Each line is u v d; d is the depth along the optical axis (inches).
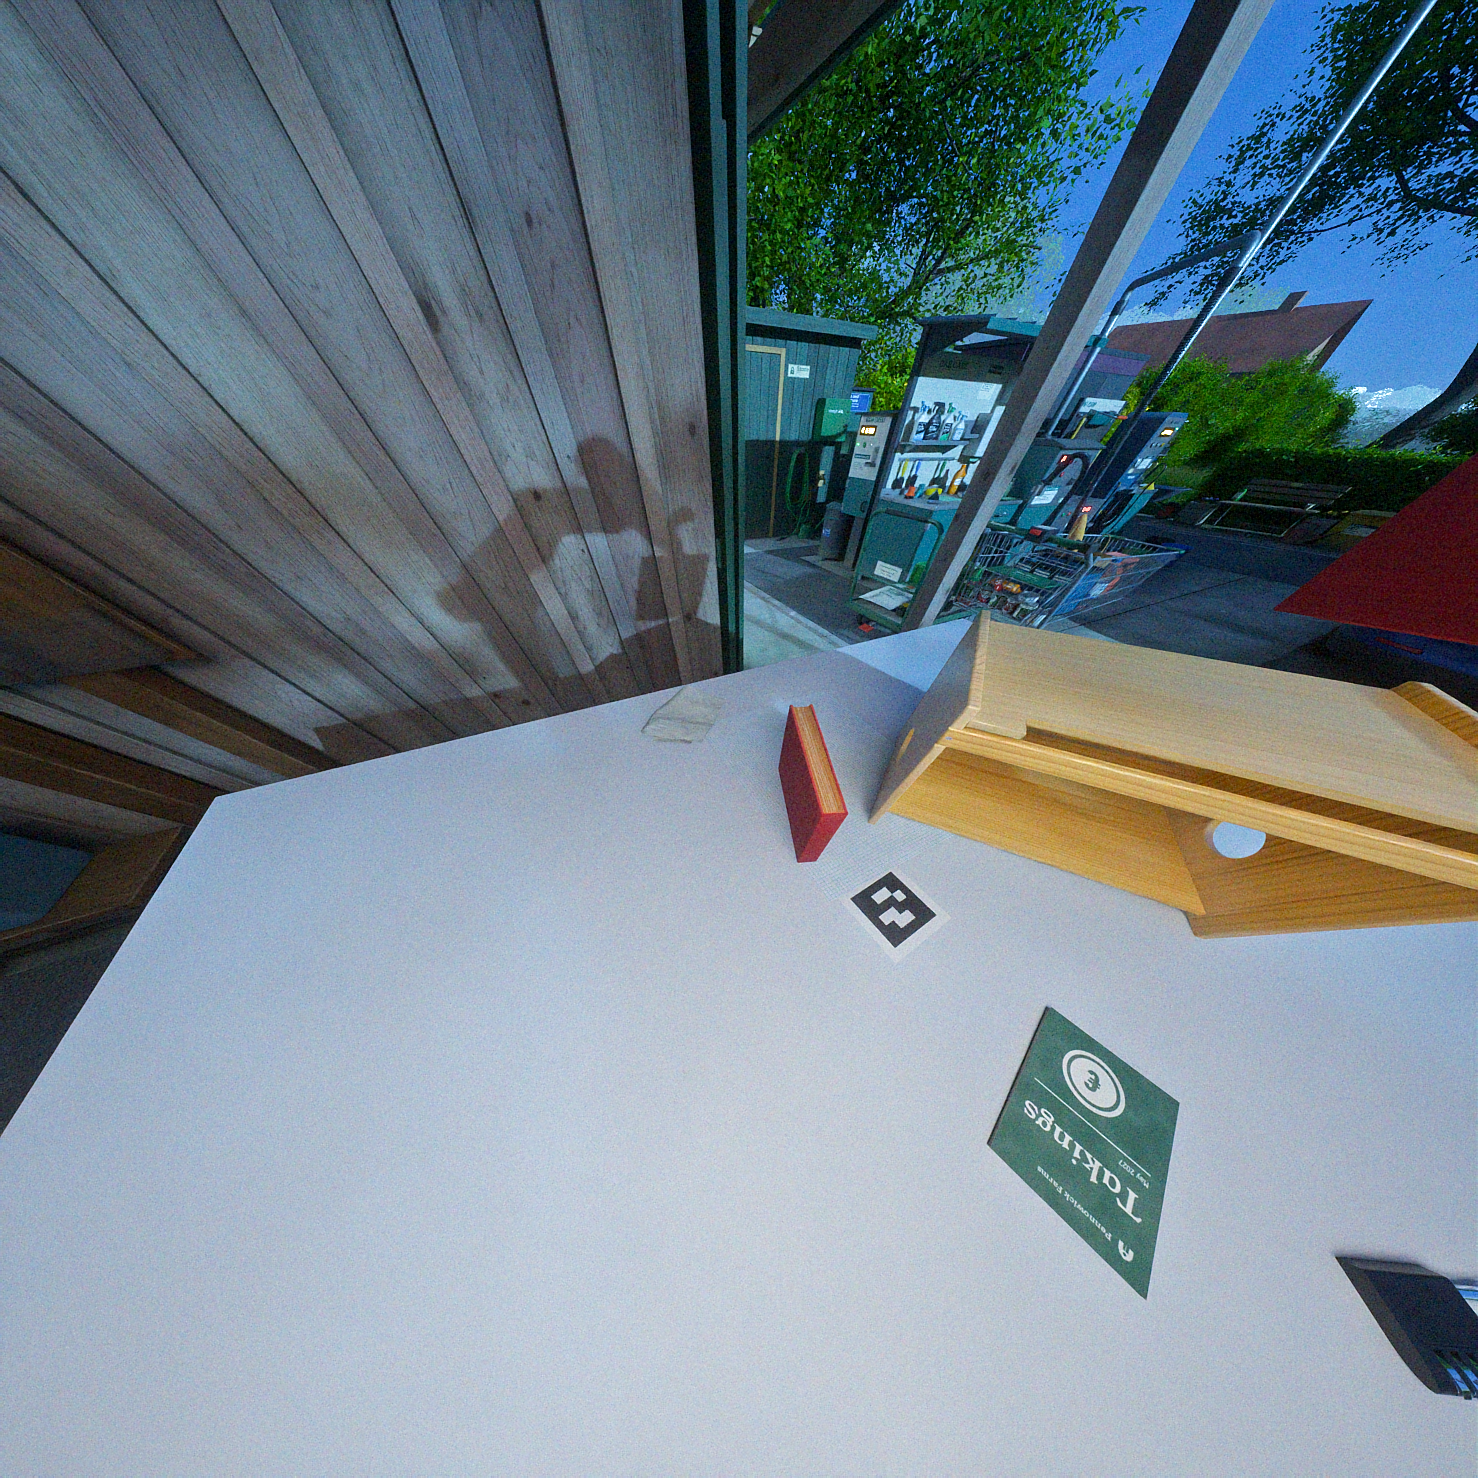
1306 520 206.79
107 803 28.98
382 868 18.42
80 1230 10.20
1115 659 15.74
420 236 18.07
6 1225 10.23
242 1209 10.53
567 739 26.05
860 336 134.50
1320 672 94.84
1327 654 99.80
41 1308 9.31
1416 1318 9.39
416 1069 12.85
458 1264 9.94
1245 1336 9.43
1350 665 98.19
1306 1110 12.63
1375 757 11.32
